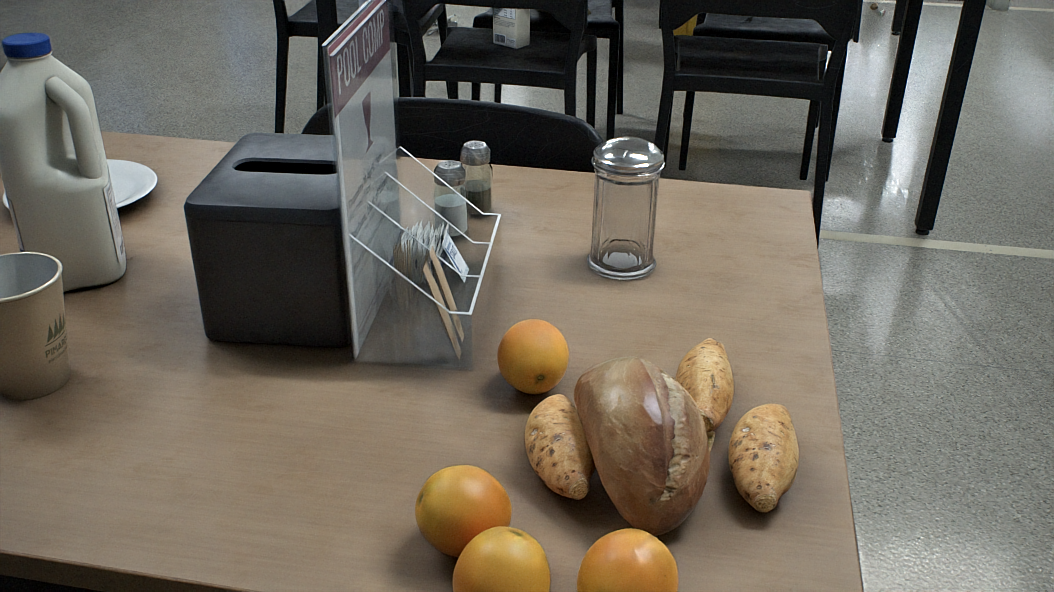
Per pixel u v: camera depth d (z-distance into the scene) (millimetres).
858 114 3778
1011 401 2170
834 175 3259
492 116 1422
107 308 1032
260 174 959
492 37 2991
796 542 745
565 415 800
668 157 3381
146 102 3813
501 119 1420
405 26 3079
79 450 831
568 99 2703
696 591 702
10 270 903
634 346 979
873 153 3432
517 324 896
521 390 887
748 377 934
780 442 778
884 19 5023
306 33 3128
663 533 740
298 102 3831
